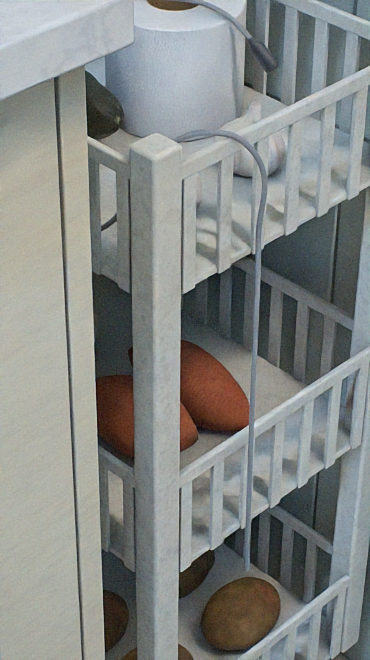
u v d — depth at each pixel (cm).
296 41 121.5
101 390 129.7
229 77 119.1
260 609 147.0
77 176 85.5
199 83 117.5
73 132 83.7
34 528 97.1
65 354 91.6
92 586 104.9
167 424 109.8
